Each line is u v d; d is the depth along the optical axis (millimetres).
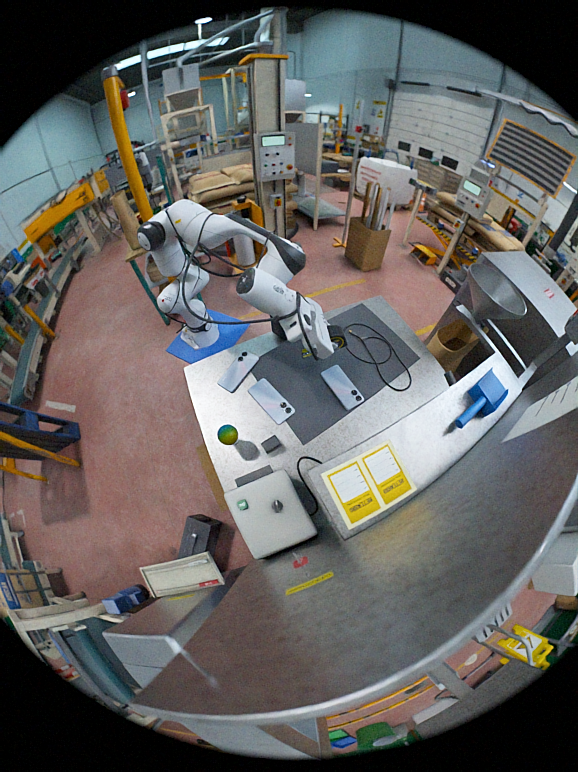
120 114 300
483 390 505
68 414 1559
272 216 1770
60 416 1541
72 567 881
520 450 227
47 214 1554
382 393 798
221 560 1165
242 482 579
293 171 1354
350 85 2838
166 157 4030
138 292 2302
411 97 2092
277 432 732
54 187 2886
